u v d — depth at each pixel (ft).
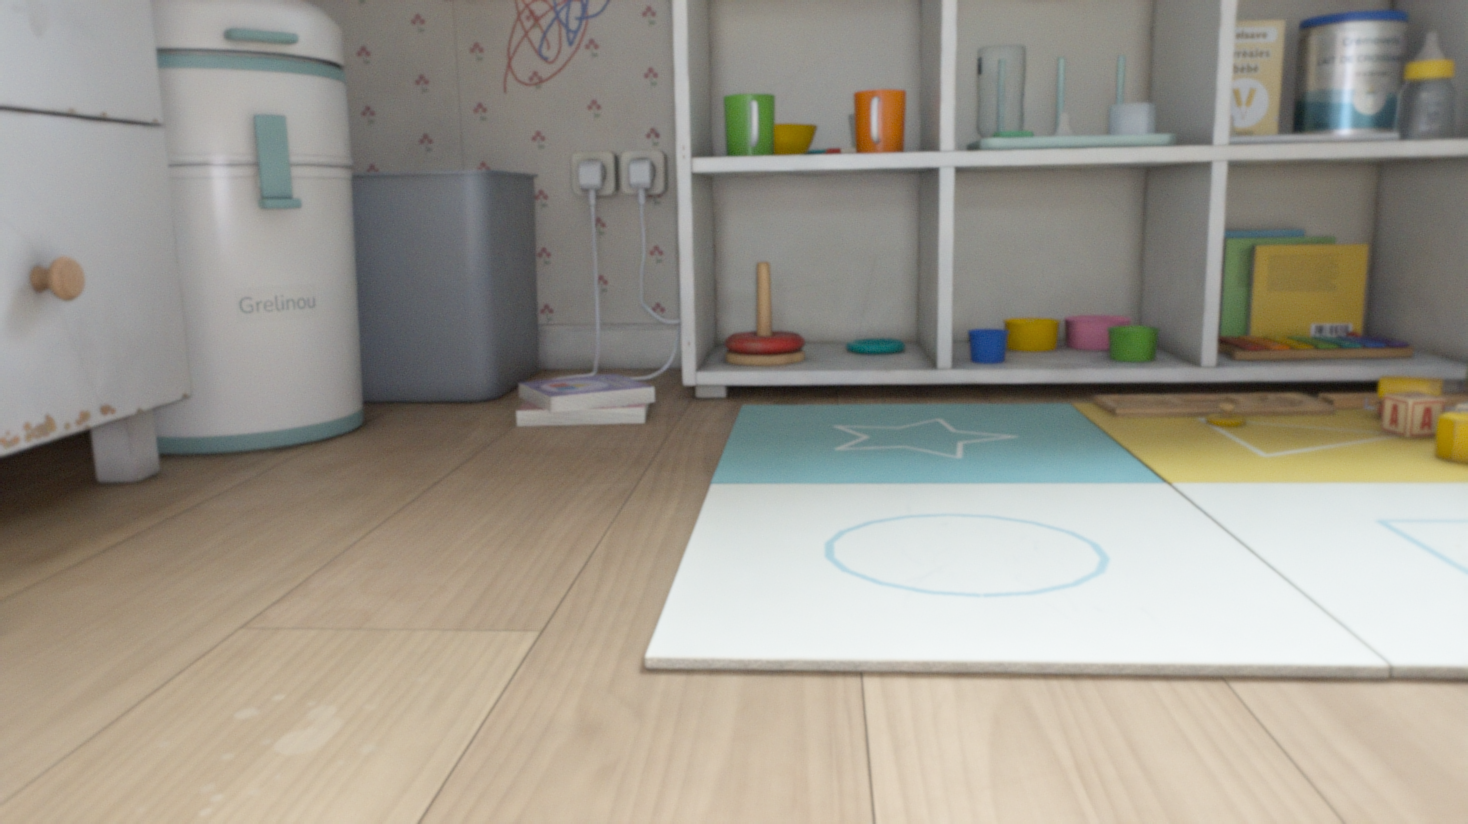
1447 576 2.411
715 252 5.734
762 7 5.504
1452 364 4.650
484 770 1.719
